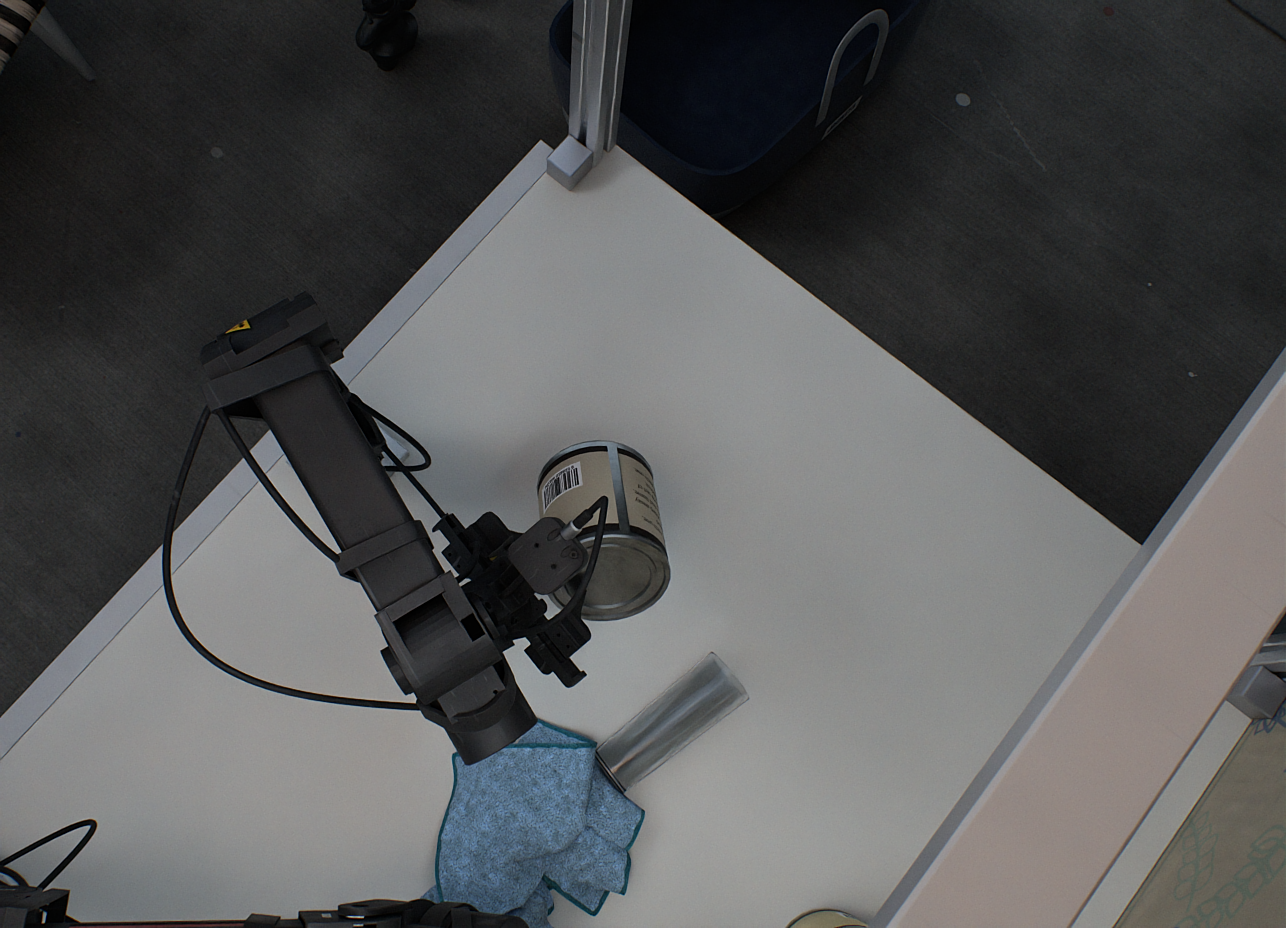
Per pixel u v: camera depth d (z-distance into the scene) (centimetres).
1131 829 29.9
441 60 236.2
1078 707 30.6
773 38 237.6
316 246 226.2
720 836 115.6
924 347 223.4
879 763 117.5
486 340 127.4
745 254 130.3
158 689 118.0
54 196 227.7
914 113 235.2
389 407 125.5
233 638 119.4
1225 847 107.3
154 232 226.3
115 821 115.0
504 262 129.6
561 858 112.3
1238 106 236.8
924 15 240.5
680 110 233.4
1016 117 235.3
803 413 126.1
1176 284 227.3
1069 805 30.0
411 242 226.7
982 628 120.9
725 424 125.6
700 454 124.8
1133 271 227.8
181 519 213.1
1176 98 237.0
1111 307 226.0
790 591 121.5
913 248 228.2
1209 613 31.3
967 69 237.7
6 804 115.2
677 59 236.1
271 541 121.8
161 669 118.5
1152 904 111.1
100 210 227.2
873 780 117.1
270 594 120.5
